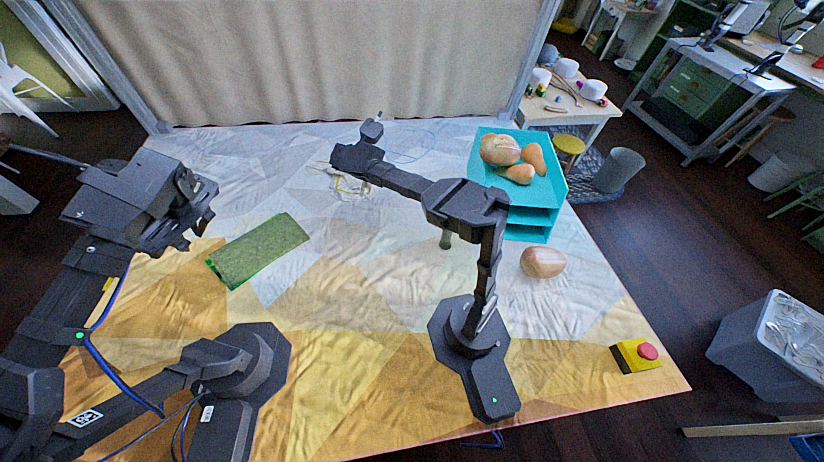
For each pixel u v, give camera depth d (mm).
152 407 367
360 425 608
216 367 506
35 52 2292
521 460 1302
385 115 1299
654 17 3710
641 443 1367
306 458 570
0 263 1722
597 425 1401
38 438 261
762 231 2253
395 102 1263
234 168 1053
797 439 1007
